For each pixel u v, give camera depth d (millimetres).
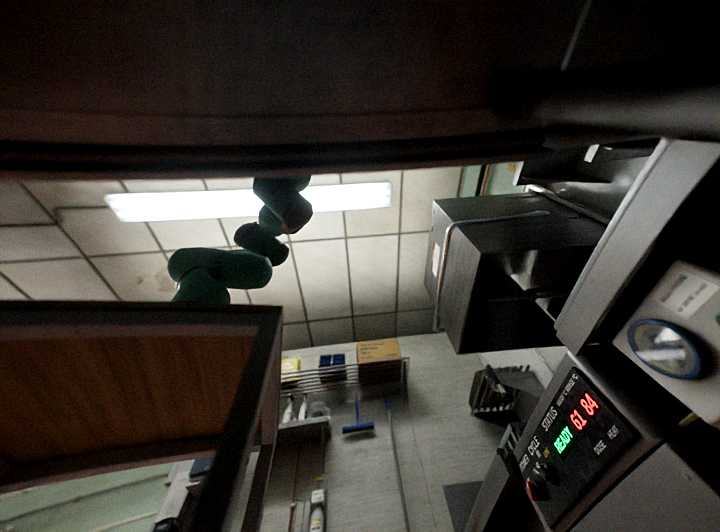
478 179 2276
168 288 2932
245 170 332
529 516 1155
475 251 1071
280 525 1772
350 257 2993
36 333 349
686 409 581
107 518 4163
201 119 338
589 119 242
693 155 423
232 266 718
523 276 1895
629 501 616
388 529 1737
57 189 2318
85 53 304
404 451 2045
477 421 2209
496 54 340
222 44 306
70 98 322
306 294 3212
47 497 4443
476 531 1366
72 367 420
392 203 2693
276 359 435
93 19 292
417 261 3137
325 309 3384
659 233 464
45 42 299
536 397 1911
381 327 3692
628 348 559
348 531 1735
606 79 228
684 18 353
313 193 2466
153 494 4296
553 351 1701
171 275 698
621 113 215
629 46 358
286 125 350
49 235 2510
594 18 338
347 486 1895
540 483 862
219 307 402
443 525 1750
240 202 2437
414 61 332
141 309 380
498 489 1086
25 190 2303
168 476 2040
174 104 330
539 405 830
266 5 294
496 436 2126
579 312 614
